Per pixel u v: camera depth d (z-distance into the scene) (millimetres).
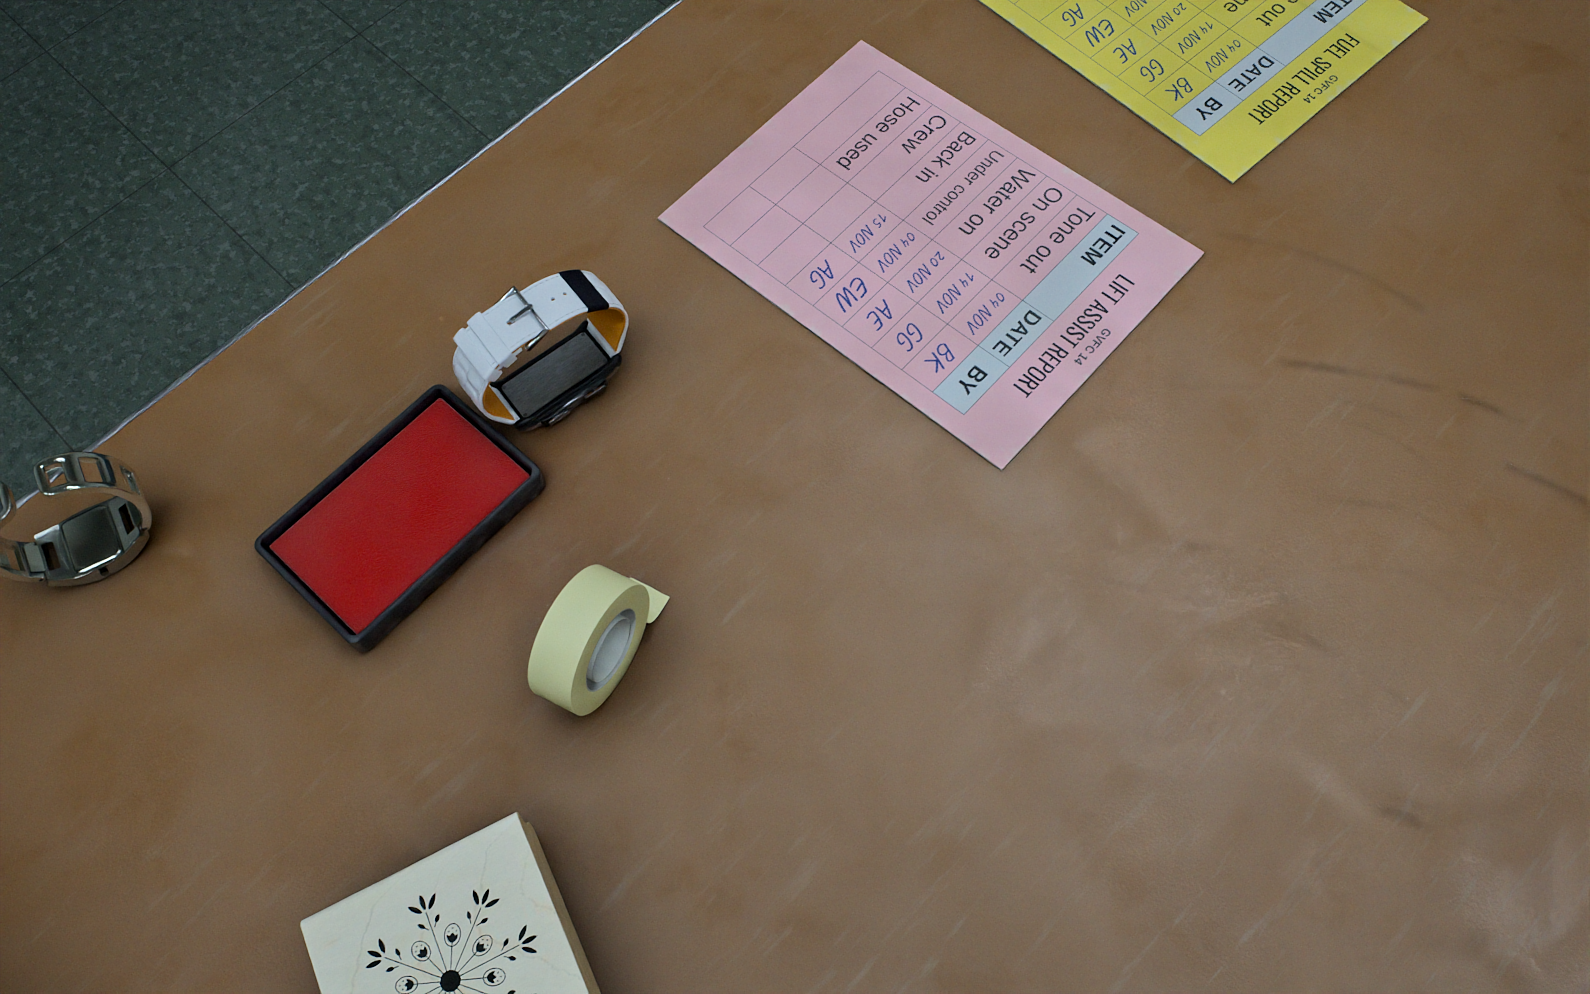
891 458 555
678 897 480
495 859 459
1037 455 552
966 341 577
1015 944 466
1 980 481
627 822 493
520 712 515
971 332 579
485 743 510
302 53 1710
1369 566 521
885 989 462
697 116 647
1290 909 466
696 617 528
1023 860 479
